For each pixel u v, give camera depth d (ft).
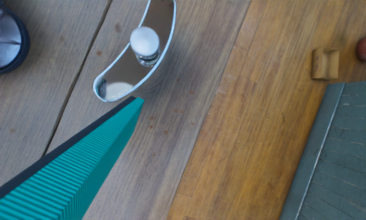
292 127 3.856
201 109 0.643
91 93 0.558
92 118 0.562
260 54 3.608
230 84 3.483
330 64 3.938
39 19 0.519
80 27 0.544
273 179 3.798
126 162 0.591
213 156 3.462
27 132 0.524
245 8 0.667
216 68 0.650
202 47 0.635
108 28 0.562
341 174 3.065
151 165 0.610
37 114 0.528
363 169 2.796
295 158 3.906
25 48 0.502
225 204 3.563
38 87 0.525
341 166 3.117
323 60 3.957
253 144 3.653
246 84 3.563
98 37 0.557
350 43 4.131
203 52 0.636
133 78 0.323
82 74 0.551
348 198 2.841
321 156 3.531
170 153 0.624
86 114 0.558
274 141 3.766
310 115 3.952
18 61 0.499
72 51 0.542
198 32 0.629
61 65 0.537
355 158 2.959
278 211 3.860
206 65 0.641
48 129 0.536
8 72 0.507
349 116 3.316
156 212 0.621
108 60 0.566
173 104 0.619
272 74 3.690
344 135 3.269
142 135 0.599
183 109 0.628
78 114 0.552
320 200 3.227
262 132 3.691
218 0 0.641
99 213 0.578
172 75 0.614
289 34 3.745
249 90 3.583
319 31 3.917
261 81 3.637
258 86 3.626
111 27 0.564
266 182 3.761
